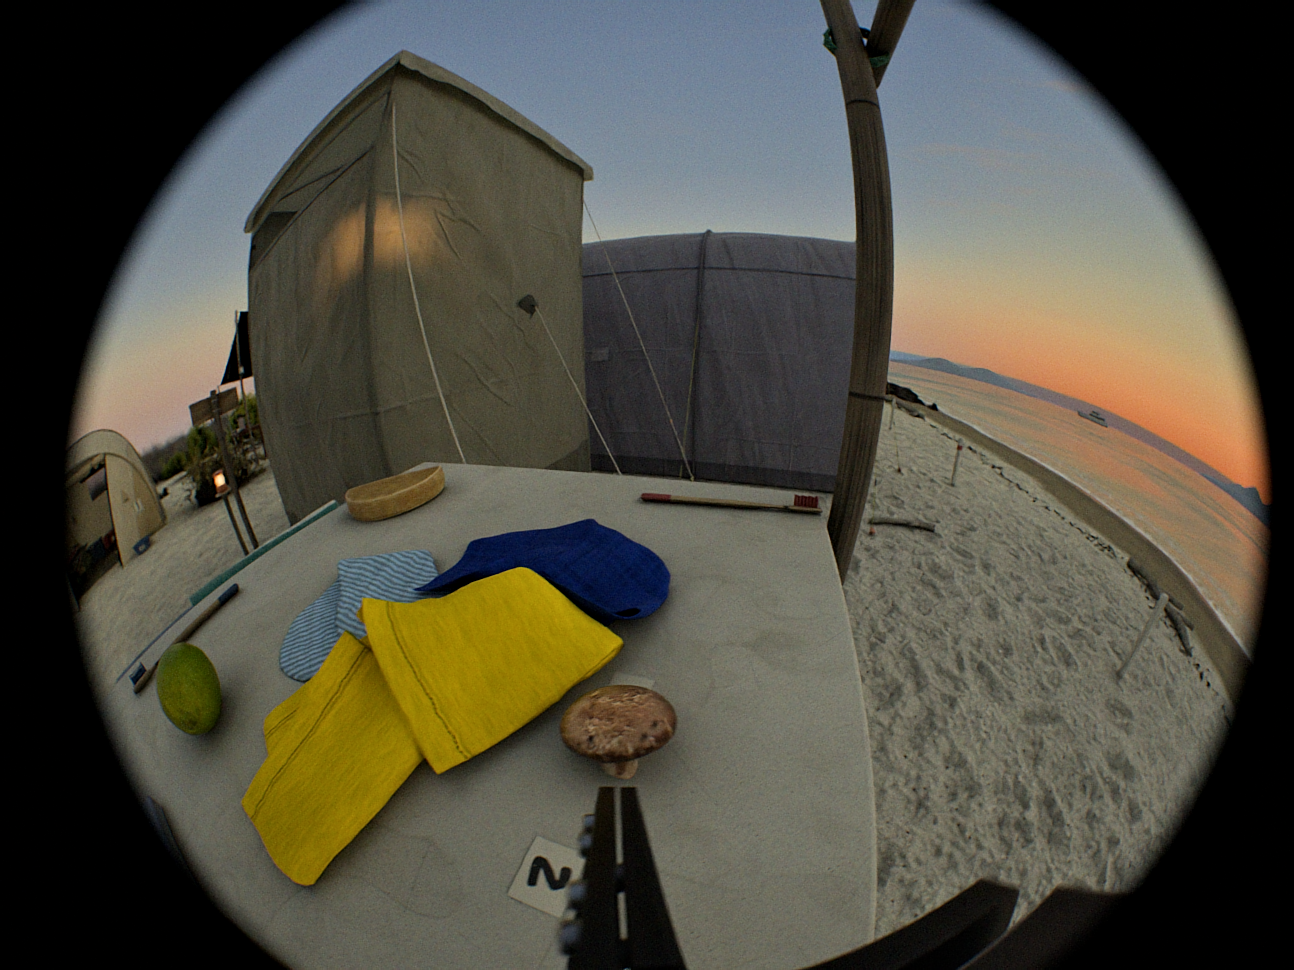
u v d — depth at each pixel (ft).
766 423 7.752
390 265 1.978
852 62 0.446
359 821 0.254
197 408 2.153
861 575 5.152
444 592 0.764
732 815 0.374
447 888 0.234
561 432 5.149
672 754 0.466
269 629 0.551
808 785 0.403
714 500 1.206
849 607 4.516
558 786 0.408
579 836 0.176
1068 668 2.701
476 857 0.287
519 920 0.220
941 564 5.274
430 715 0.427
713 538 1.036
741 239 6.957
